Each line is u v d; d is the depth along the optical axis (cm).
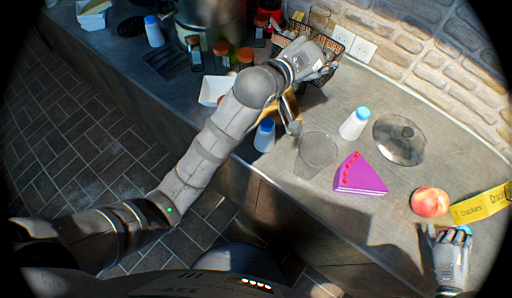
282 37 73.1
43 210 139.5
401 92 79.2
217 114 38.0
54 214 139.0
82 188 148.5
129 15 94.3
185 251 134.5
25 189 144.9
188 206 44.5
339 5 74.3
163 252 133.5
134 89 92.9
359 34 77.2
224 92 74.2
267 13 78.4
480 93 62.6
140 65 79.7
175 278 20.7
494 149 69.7
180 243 136.4
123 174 154.7
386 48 74.5
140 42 85.6
